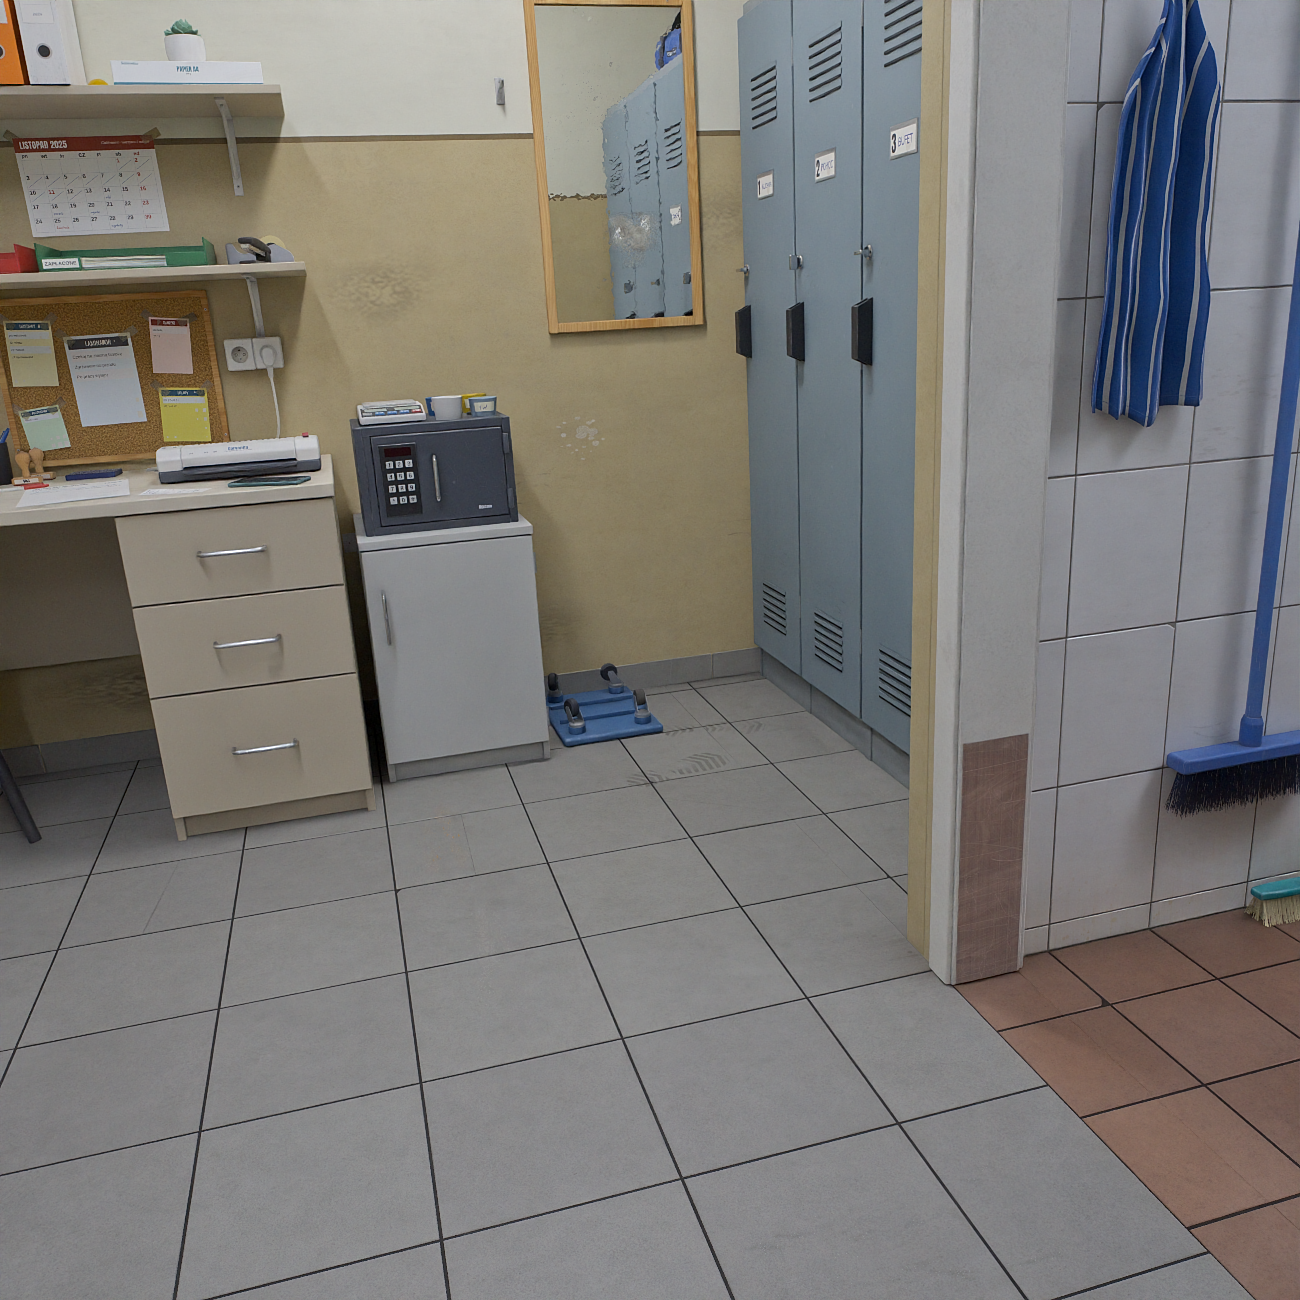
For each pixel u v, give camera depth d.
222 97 2.397
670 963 1.903
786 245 2.726
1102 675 1.754
